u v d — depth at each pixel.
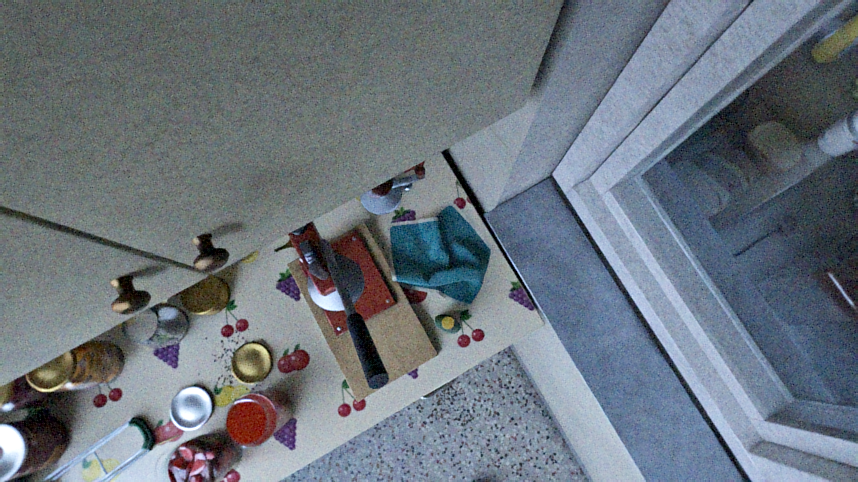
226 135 0.315
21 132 0.233
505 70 0.445
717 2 0.444
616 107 0.666
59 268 0.357
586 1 0.407
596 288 0.965
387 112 0.400
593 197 0.924
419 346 1.020
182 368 1.036
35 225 0.300
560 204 0.999
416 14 0.305
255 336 1.047
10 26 0.187
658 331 0.906
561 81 0.545
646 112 0.665
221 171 0.350
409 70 0.360
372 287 1.037
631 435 0.913
